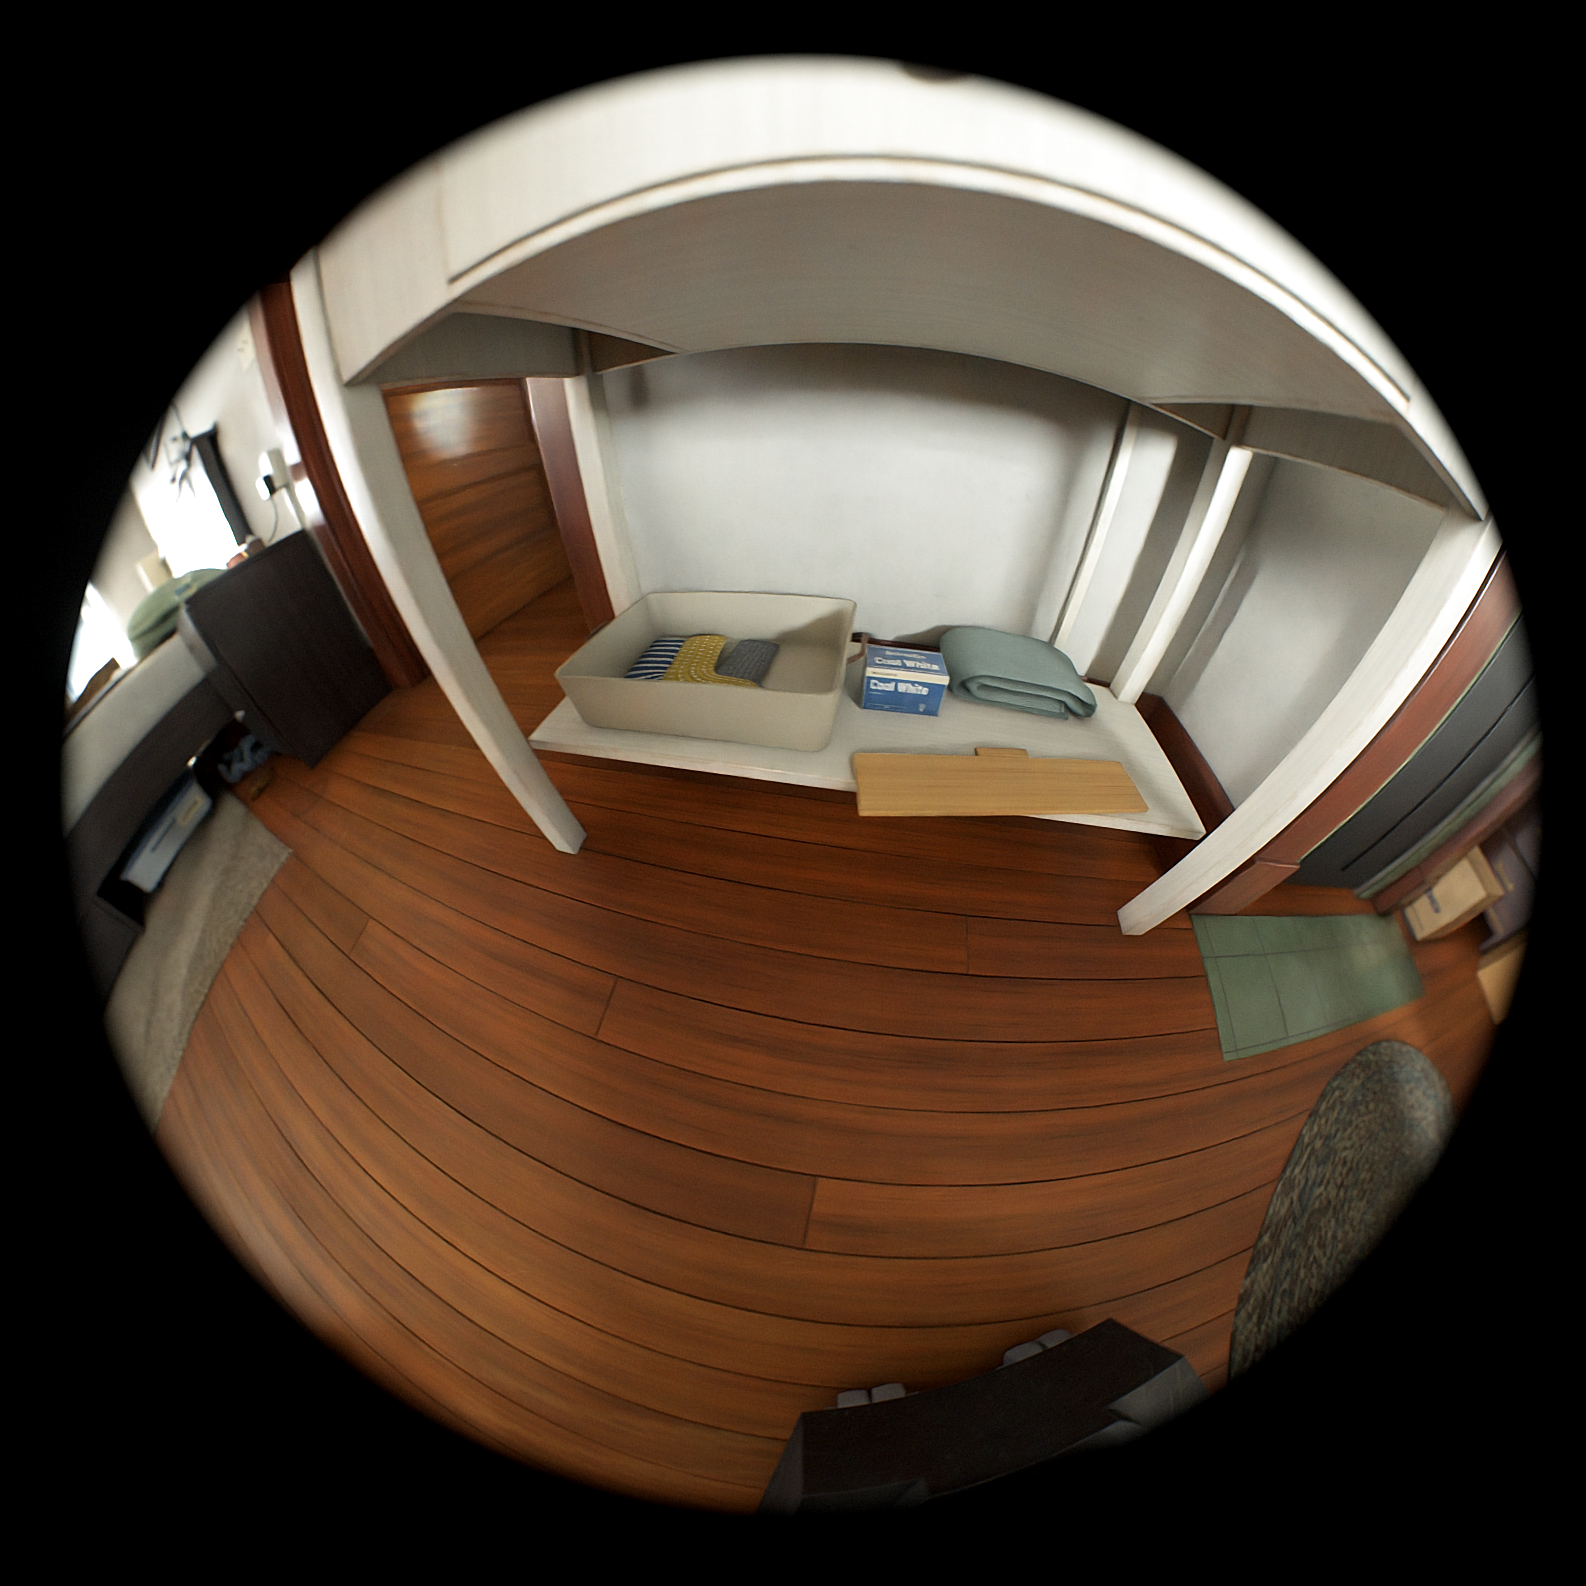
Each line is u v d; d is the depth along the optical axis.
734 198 0.057
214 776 0.654
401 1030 0.328
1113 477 0.345
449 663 0.286
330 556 0.548
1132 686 0.509
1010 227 0.059
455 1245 0.168
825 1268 0.217
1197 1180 0.204
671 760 0.433
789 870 0.535
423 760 0.687
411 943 0.415
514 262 0.065
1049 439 0.346
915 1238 0.234
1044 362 0.234
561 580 1.436
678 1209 0.254
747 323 0.225
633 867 0.532
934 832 0.577
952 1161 0.288
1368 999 0.253
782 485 0.472
